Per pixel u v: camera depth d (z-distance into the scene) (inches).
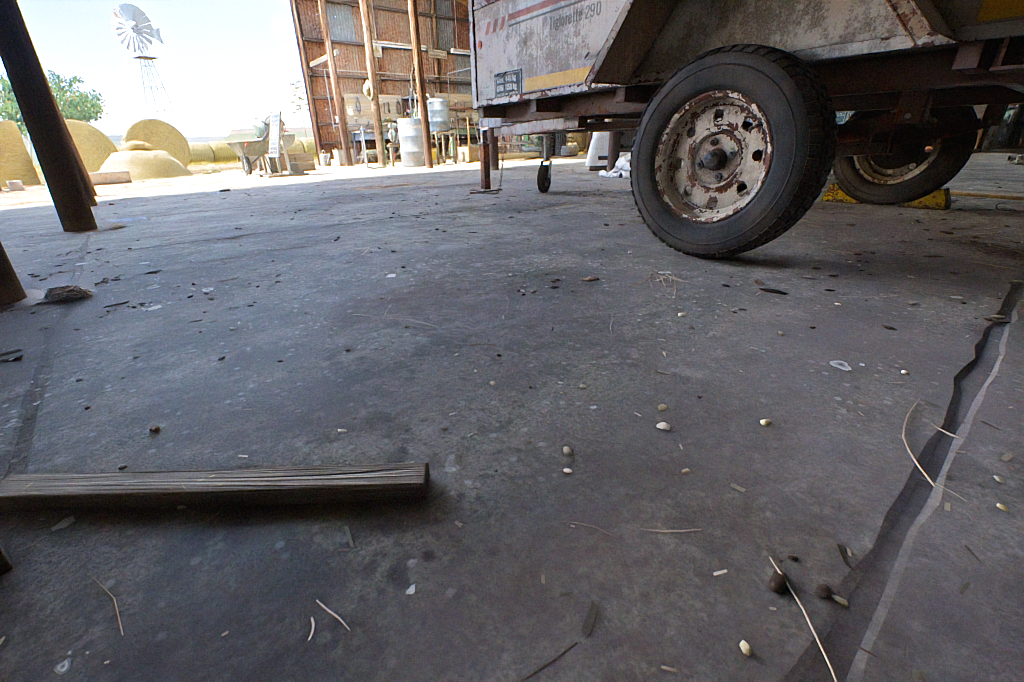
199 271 58.29
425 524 17.85
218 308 43.85
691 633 13.51
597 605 14.47
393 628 13.99
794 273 48.24
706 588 14.86
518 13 75.38
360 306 42.83
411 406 26.02
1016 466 19.53
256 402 27.01
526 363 30.58
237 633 13.93
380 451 22.25
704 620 13.86
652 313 38.50
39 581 15.83
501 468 20.79
